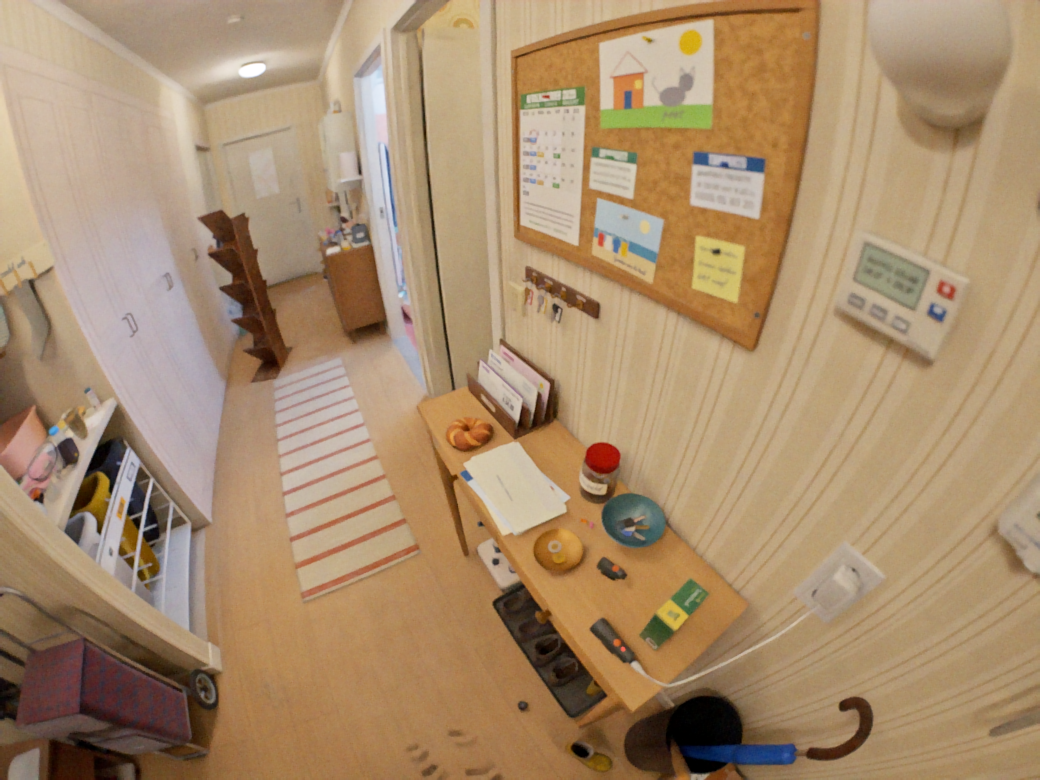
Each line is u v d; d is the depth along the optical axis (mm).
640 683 483
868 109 217
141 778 505
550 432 958
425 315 1945
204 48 1355
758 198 364
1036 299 140
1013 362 174
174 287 1813
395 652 1174
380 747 880
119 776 445
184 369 1774
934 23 75
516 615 1299
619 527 726
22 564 381
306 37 1849
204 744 719
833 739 418
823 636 441
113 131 962
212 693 869
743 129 339
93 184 858
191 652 869
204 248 2586
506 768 858
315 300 3851
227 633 1110
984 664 191
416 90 1292
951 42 75
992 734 130
